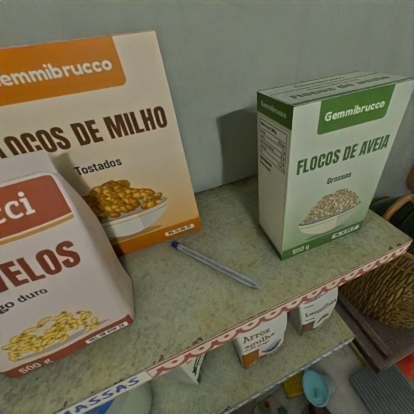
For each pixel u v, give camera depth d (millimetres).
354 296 543
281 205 237
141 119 230
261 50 333
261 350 421
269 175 245
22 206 151
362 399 712
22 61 176
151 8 262
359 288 520
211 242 319
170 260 301
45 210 156
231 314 237
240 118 378
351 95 181
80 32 250
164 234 323
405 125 556
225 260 292
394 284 445
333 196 247
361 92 183
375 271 463
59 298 180
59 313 188
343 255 280
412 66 461
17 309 169
